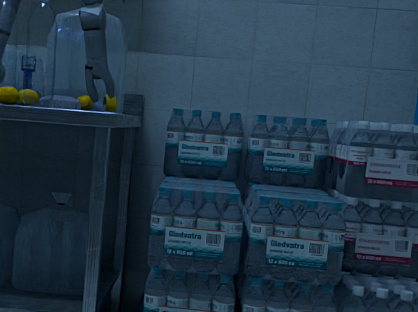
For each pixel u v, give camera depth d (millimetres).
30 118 1738
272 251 1792
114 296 2441
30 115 1737
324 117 2339
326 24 2298
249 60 2343
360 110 2323
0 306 1861
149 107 2404
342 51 2303
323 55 2312
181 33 2357
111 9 2373
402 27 2271
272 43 2326
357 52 2298
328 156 2294
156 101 2398
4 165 2493
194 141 2180
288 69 2331
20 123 2465
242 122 2373
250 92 2357
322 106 2335
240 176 2400
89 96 1978
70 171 2468
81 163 2459
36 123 2458
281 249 1788
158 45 2371
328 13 2292
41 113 1733
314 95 2333
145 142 2422
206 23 2342
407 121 2310
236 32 2335
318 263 1781
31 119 1738
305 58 2320
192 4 2339
